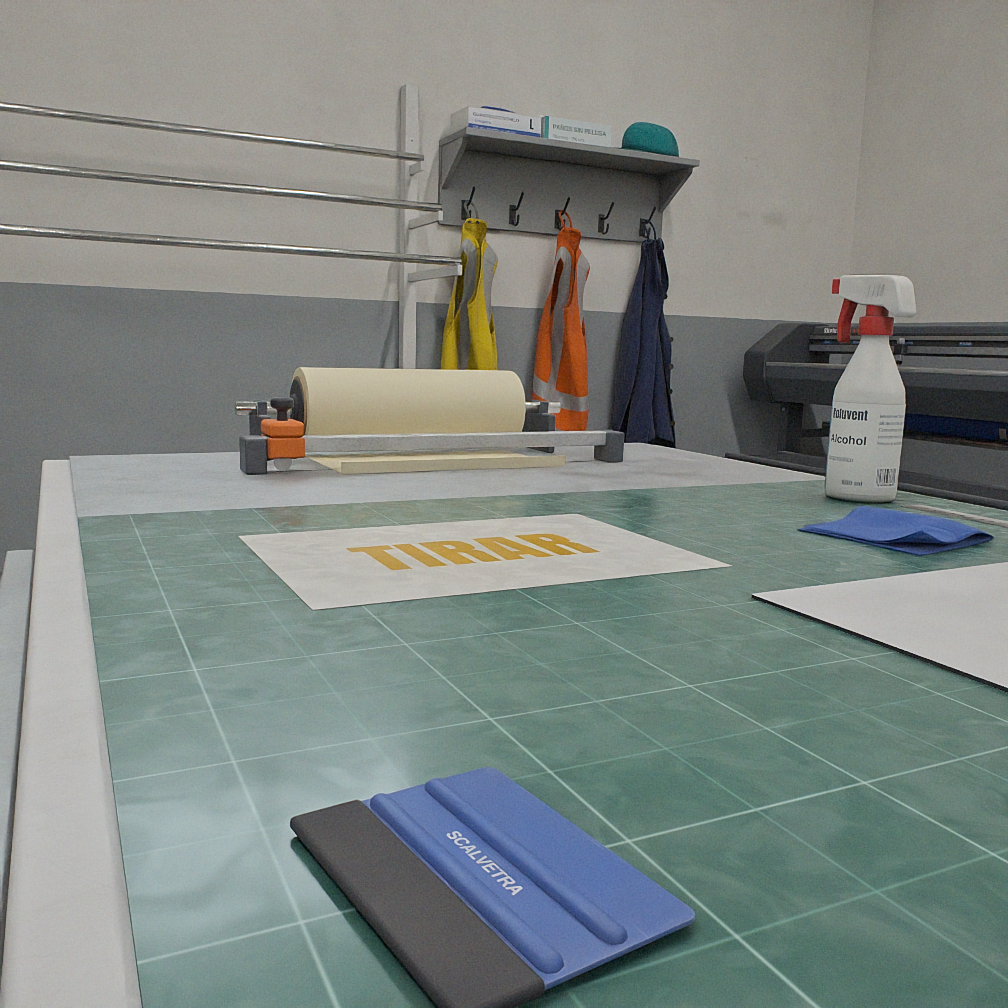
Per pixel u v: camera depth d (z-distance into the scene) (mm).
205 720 360
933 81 3104
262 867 261
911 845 283
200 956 223
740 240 3227
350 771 320
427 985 208
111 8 2279
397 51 2601
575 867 258
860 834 288
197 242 2074
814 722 375
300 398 1147
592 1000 211
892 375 923
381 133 2620
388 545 676
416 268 2685
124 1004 212
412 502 865
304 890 250
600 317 3033
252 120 2465
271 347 2585
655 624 503
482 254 2682
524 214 2833
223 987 212
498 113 2593
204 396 2528
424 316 2767
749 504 909
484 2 2687
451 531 734
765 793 313
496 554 657
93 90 2292
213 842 273
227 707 373
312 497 878
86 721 366
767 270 3301
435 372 1230
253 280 2534
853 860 273
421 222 2564
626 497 930
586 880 251
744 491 994
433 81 2660
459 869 250
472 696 392
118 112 2324
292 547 661
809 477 1124
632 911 238
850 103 3339
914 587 589
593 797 307
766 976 221
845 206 3409
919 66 3150
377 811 284
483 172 2753
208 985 213
